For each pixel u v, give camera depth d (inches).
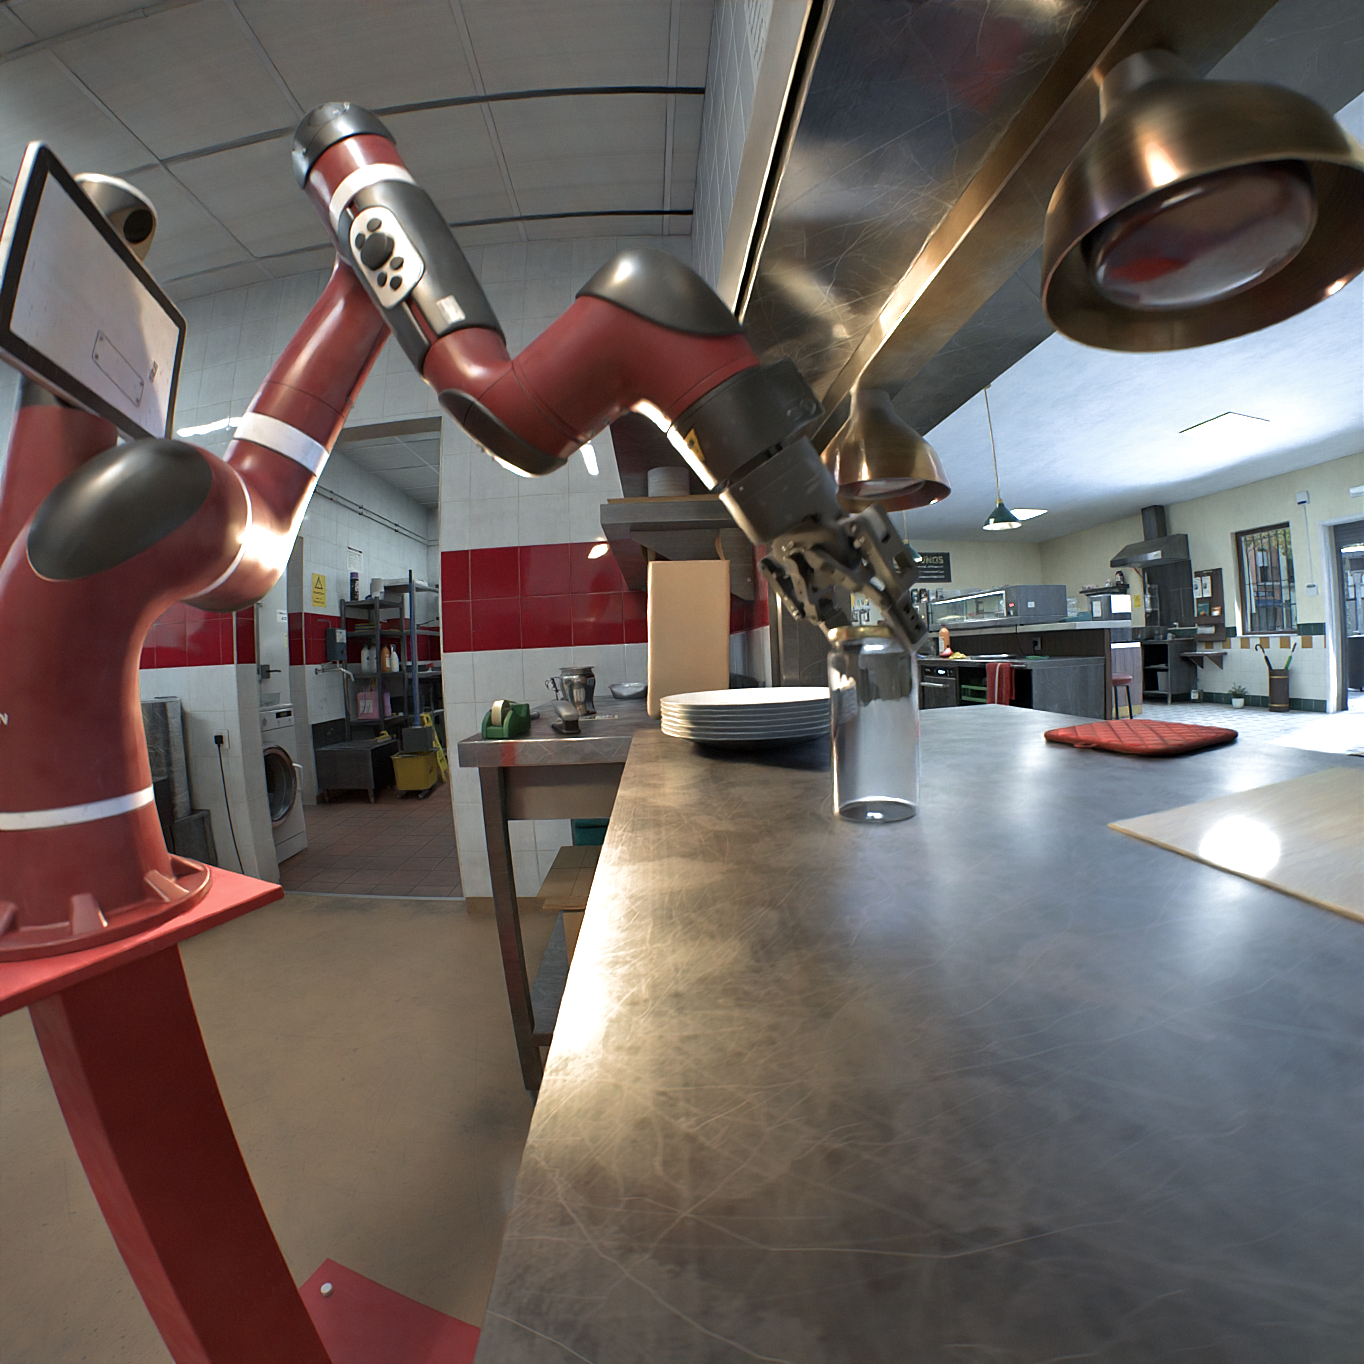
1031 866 11.44
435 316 14.73
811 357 25.50
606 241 86.37
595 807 44.70
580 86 54.92
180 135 47.20
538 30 46.15
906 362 23.19
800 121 11.76
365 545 190.74
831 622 18.01
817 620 17.98
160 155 48.87
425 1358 19.78
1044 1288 2.86
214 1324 10.82
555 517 86.04
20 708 10.02
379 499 201.37
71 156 43.76
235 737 81.02
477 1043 52.02
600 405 14.95
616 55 50.83
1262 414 145.71
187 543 13.64
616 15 45.40
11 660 9.81
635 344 13.65
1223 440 173.24
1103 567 338.76
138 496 11.80
